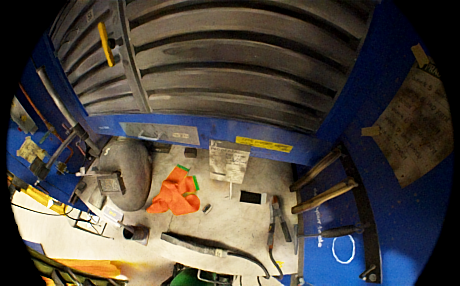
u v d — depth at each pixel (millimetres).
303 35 127
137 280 563
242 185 507
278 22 121
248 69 245
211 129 357
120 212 345
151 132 401
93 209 314
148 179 422
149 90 290
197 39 191
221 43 174
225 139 383
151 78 242
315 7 72
